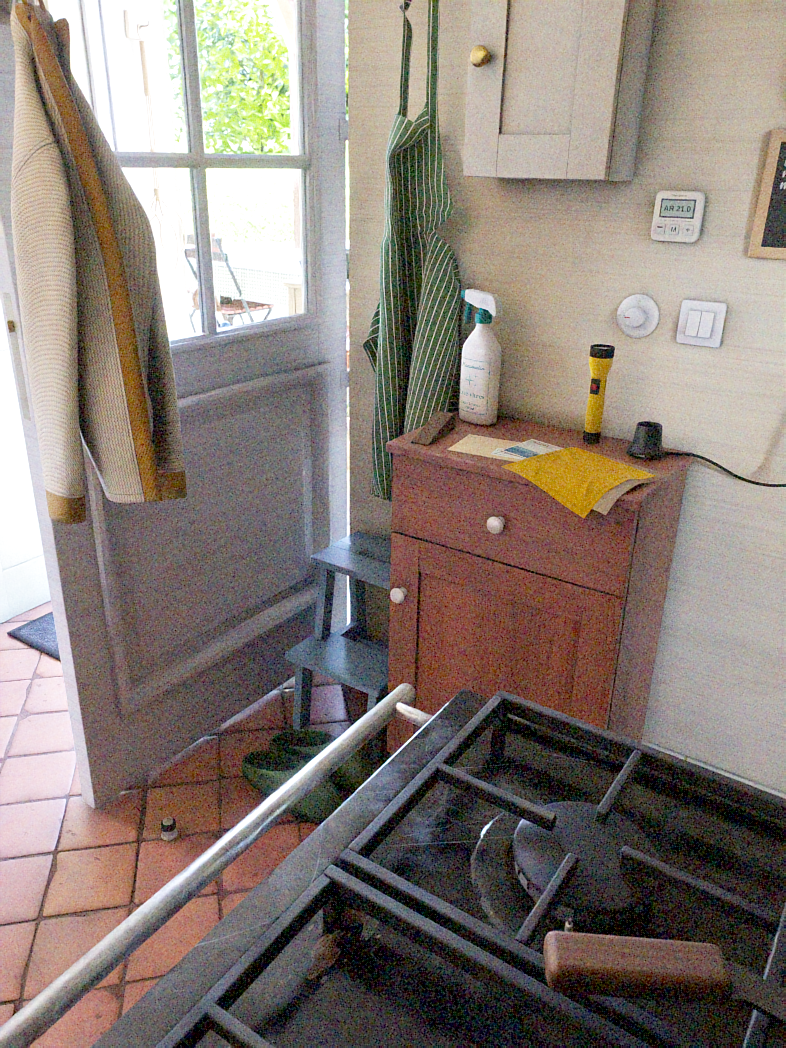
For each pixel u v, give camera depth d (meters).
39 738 2.088
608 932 0.544
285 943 0.497
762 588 1.667
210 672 2.040
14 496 2.530
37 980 1.487
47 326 1.307
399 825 0.625
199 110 1.620
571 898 0.538
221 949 0.517
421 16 1.681
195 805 1.882
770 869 0.595
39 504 1.577
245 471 1.973
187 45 1.571
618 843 0.580
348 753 0.702
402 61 1.663
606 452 1.623
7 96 1.322
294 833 1.809
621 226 1.594
